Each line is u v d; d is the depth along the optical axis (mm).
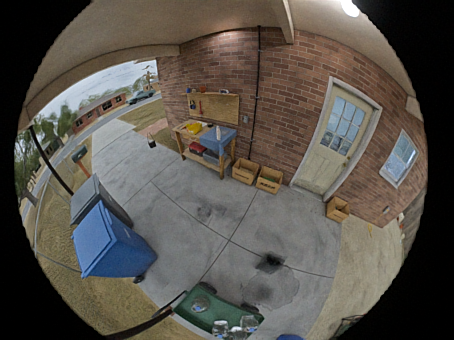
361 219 1152
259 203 1907
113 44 465
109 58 646
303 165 1797
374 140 627
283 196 1968
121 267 601
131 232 1084
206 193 2099
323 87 870
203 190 2149
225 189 2156
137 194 2037
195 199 2006
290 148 1679
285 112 1405
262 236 1480
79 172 2525
